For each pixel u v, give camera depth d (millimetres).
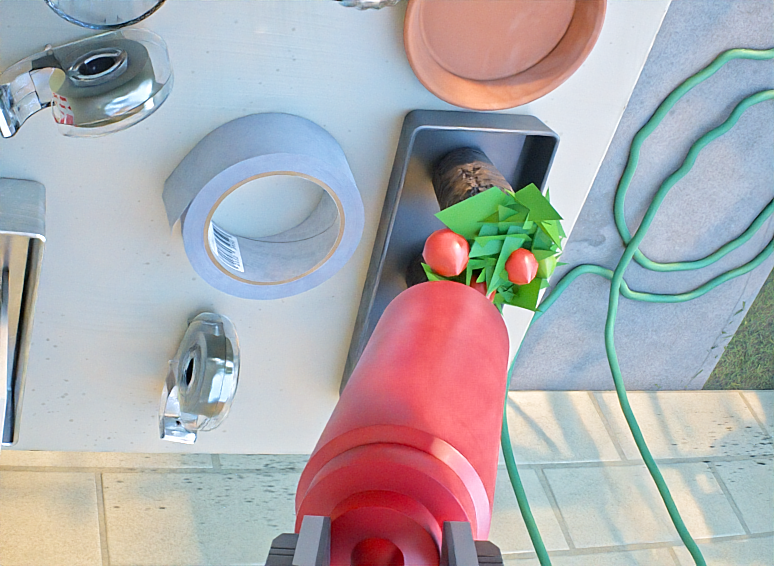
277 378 783
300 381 791
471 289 424
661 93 1723
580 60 635
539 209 603
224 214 676
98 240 664
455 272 608
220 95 620
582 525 1868
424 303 397
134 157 632
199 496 1696
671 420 2172
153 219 665
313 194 683
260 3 588
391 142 672
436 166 681
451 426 295
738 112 1758
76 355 721
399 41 626
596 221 1874
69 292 685
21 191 610
